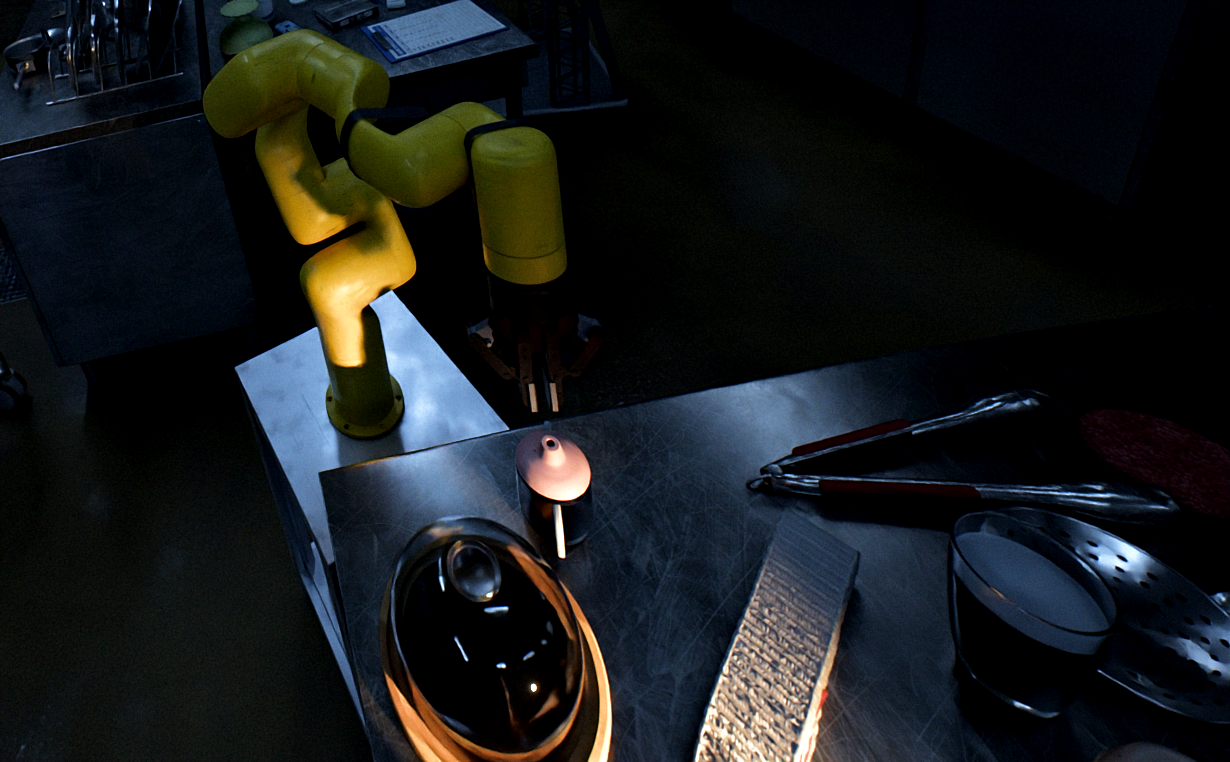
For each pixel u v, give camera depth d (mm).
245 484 1762
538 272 653
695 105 2683
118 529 1732
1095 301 1763
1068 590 578
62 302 1937
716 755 580
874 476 757
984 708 611
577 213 2326
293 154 1037
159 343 2017
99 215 1839
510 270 662
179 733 1376
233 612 1526
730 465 788
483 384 1863
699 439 817
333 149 2534
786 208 2165
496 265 674
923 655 641
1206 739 582
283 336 2142
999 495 710
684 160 2436
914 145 2290
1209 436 748
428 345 1220
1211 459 718
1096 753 584
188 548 1658
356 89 793
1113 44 1720
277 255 1950
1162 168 1731
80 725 1421
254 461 1810
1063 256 1875
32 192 1798
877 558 700
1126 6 1681
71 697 1462
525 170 629
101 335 1991
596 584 718
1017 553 600
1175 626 634
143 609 1568
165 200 1836
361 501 832
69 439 1982
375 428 1097
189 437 1909
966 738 599
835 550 679
